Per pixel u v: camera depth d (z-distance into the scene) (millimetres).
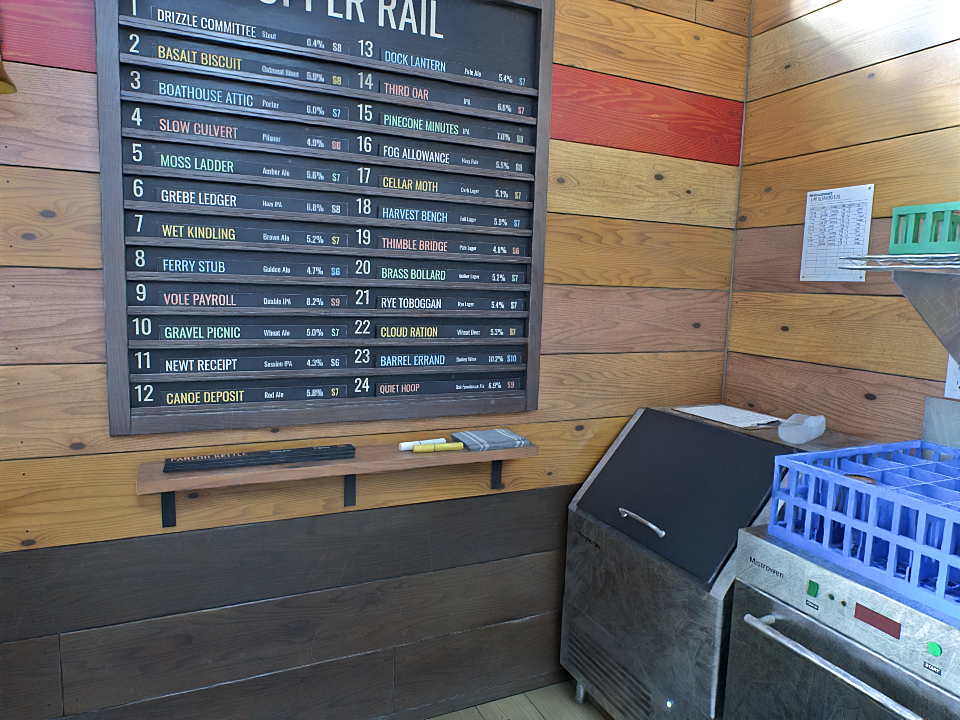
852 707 1189
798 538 1338
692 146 2174
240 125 1561
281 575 1755
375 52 1676
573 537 2032
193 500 1633
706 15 2130
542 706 2085
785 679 1325
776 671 1345
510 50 1836
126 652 1609
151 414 1536
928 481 1378
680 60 2108
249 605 1726
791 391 2103
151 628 1627
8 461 1453
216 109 1515
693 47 2124
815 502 1420
